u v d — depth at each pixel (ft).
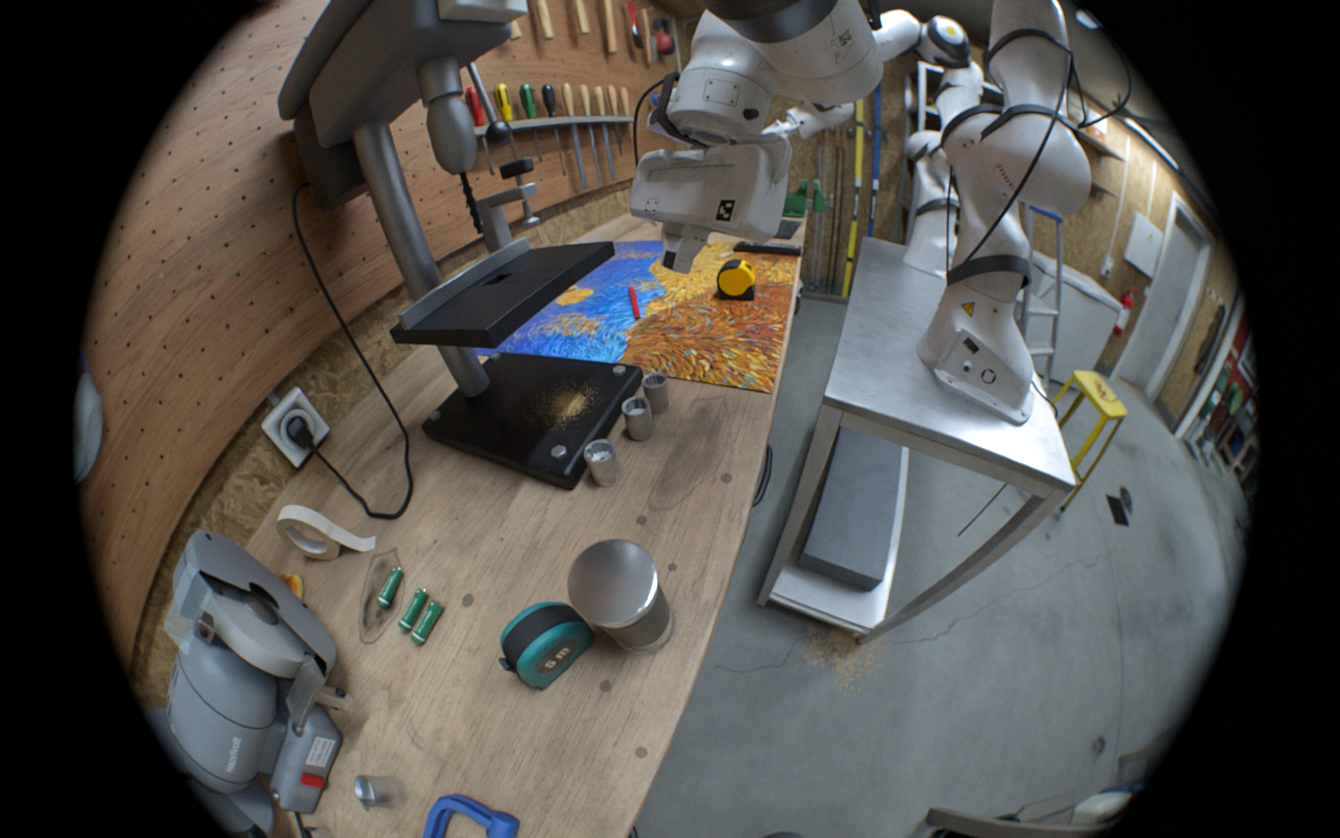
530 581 0.967
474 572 0.995
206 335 0.514
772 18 0.327
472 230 1.858
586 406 1.371
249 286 0.676
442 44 0.372
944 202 1.802
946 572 3.224
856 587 2.970
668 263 1.007
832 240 7.263
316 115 0.434
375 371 1.563
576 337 1.968
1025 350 1.010
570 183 2.576
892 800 1.620
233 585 0.398
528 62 1.563
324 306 1.107
